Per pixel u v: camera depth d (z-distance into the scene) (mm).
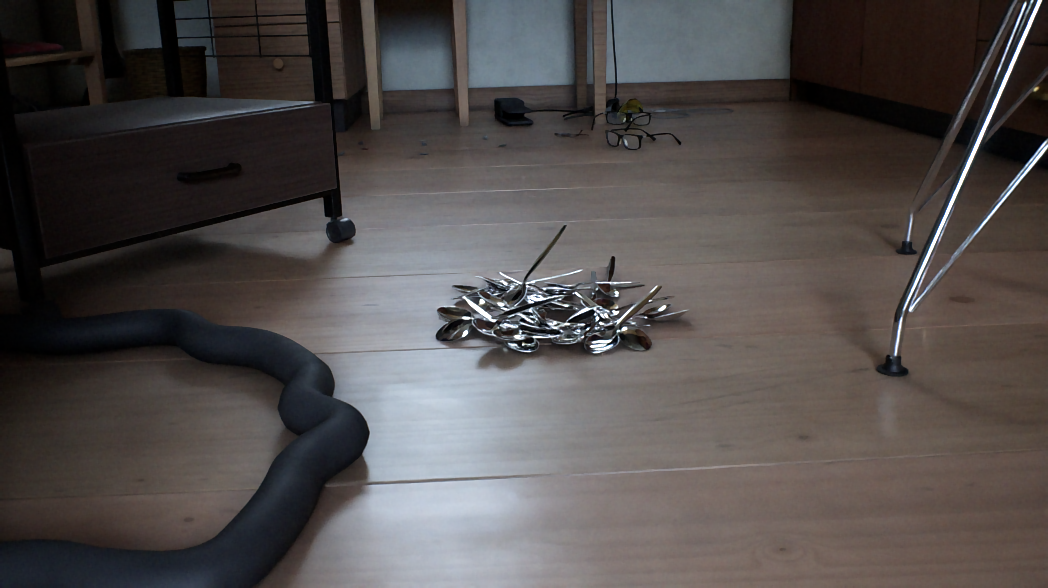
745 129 2489
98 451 747
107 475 707
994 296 1065
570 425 771
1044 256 1221
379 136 2555
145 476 704
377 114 2690
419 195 1734
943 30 2100
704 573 566
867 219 1450
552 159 2092
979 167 1863
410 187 1813
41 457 739
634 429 760
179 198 1148
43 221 1007
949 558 571
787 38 3121
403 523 631
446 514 641
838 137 2308
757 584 553
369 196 1738
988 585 543
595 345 942
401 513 644
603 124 2669
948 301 1052
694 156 2080
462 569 578
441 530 622
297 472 627
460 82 2687
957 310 1021
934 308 1030
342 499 664
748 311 1039
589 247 1329
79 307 1123
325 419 717
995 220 1422
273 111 1253
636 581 560
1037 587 539
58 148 1009
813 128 2477
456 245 1362
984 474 670
